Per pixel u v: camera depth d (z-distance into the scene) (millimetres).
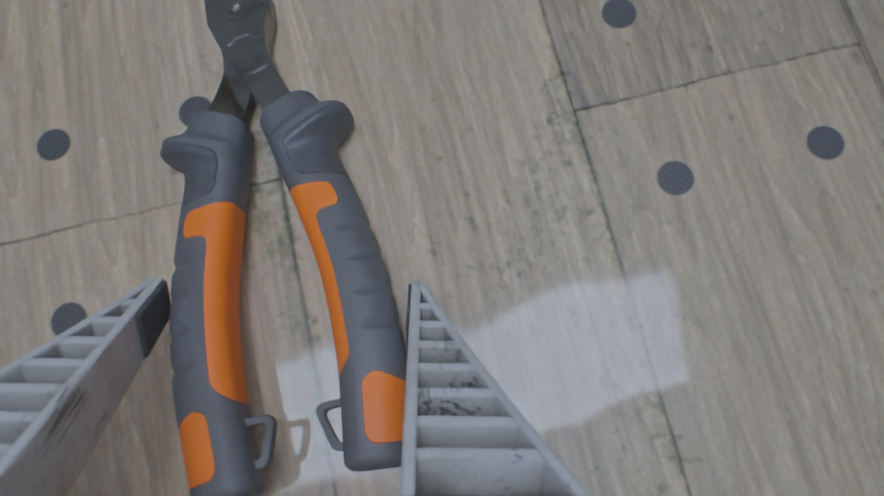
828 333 209
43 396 150
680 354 209
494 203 225
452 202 225
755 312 211
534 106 233
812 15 236
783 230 217
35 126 240
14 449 132
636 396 207
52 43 249
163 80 242
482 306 216
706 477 200
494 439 144
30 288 225
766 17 237
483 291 217
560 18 241
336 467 206
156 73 243
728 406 205
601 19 240
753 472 200
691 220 220
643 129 228
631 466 202
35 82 245
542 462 134
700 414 205
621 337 211
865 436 201
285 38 244
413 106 235
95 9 251
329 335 216
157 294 195
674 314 212
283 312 219
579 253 219
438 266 220
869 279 212
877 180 220
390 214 225
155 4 250
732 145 225
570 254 219
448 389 154
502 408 149
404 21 243
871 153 222
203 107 239
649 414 205
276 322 218
